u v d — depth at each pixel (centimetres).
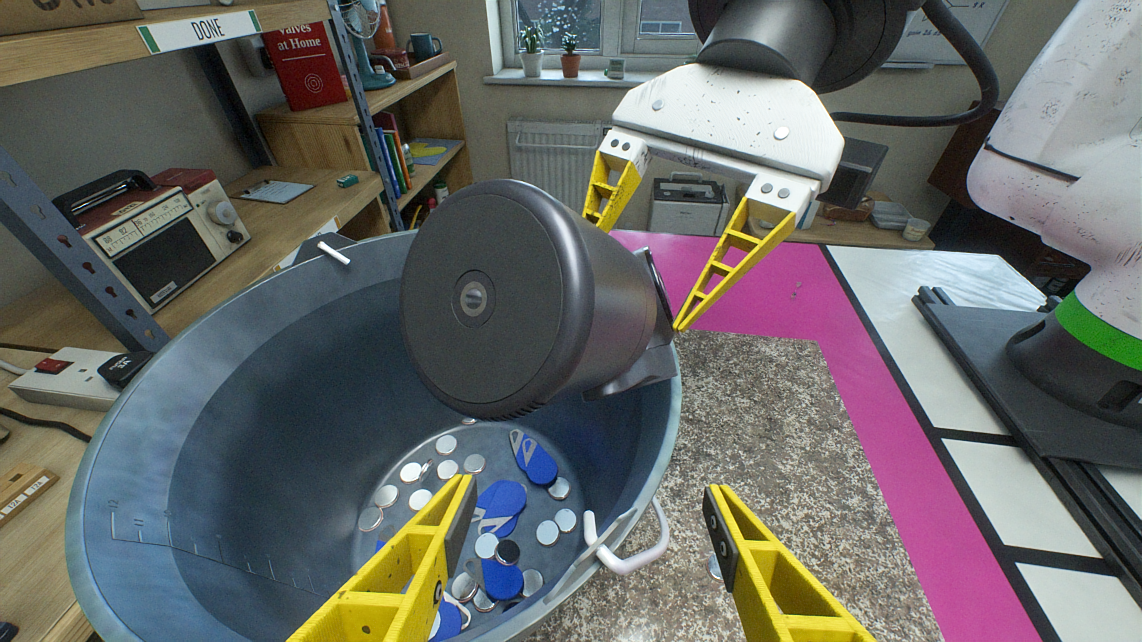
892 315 64.9
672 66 189.0
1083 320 45.7
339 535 37.6
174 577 19.5
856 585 37.1
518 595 36.1
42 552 39.9
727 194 205.3
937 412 51.2
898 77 165.0
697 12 21.8
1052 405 47.5
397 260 37.5
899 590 36.8
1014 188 49.5
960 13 149.4
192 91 100.4
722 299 68.2
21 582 38.0
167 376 25.8
